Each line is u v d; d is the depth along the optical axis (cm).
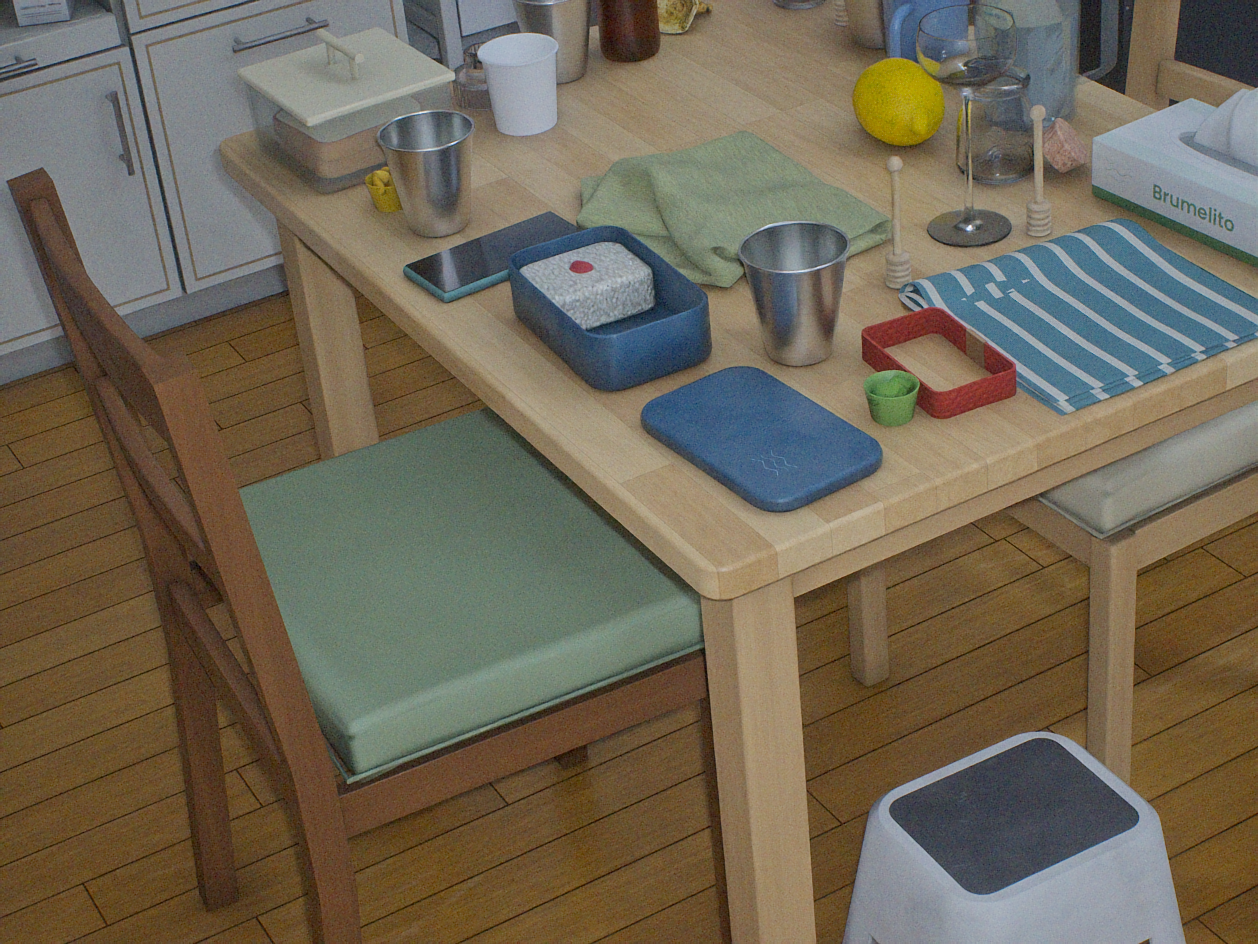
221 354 332.5
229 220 331.0
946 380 171.8
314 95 208.1
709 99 219.0
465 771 191.3
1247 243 181.7
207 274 332.9
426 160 194.0
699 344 175.7
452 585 198.9
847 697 253.7
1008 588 267.9
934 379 172.1
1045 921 195.8
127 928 232.9
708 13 236.6
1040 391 168.3
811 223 175.6
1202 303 177.1
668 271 180.8
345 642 193.3
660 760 247.5
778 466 161.6
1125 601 209.7
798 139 209.7
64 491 304.7
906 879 199.7
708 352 176.9
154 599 281.7
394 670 189.4
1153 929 202.2
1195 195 184.6
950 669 256.2
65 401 325.0
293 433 312.0
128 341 169.3
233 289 342.9
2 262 316.3
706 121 214.8
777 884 175.5
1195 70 235.3
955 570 271.8
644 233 194.7
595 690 195.1
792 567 157.0
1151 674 252.3
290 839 242.1
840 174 202.8
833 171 203.4
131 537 293.8
